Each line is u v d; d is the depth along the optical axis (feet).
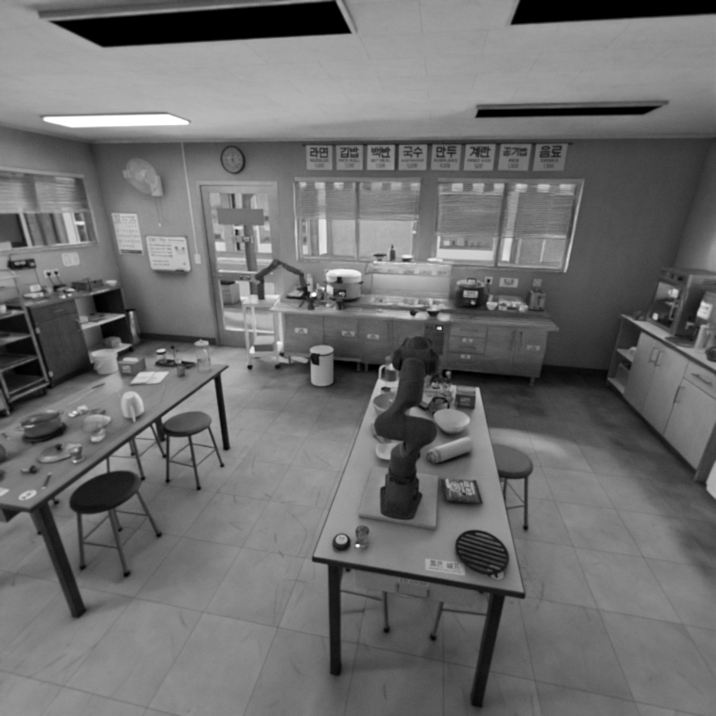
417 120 11.396
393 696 5.272
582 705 5.215
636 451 10.826
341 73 7.591
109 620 6.170
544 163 13.433
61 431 6.767
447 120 11.316
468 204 14.439
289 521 8.170
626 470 10.012
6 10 5.364
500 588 4.157
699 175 12.804
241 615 6.278
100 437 6.605
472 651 5.827
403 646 5.876
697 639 6.054
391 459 5.157
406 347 6.195
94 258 16.796
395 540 4.731
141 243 17.378
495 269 14.979
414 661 5.684
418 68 7.237
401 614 6.338
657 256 13.868
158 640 5.899
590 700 5.270
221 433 10.339
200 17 5.277
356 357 15.738
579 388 14.662
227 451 10.466
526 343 14.046
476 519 5.077
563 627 6.188
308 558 7.317
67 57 7.043
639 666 5.677
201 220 16.485
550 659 5.743
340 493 5.494
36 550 7.388
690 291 10.944
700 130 11.864
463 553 4.497
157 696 5.229
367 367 15.783
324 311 14.142
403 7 5.074
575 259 14.394
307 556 7.359
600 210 13.684
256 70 7.522
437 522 5.016
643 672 5.604
